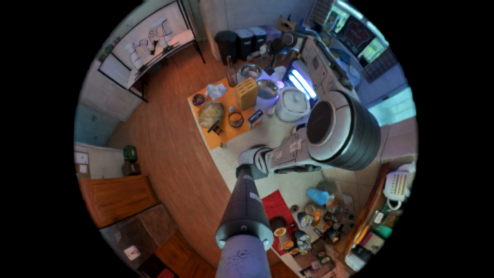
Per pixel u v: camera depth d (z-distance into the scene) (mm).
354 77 1060
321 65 90
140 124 1634
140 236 510
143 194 1087
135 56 655
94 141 956
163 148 1557
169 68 1858
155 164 1511
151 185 1426
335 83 68
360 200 288
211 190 1464
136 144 1565
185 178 1486
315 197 484
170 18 728
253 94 537
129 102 1411
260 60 339
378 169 181
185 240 1275
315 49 102
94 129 825
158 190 1435
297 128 589
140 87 1811
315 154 75
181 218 1365
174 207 1396
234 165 636
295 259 460
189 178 1488
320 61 91
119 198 587
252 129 669
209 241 1299
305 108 552
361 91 1257
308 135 86
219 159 641
